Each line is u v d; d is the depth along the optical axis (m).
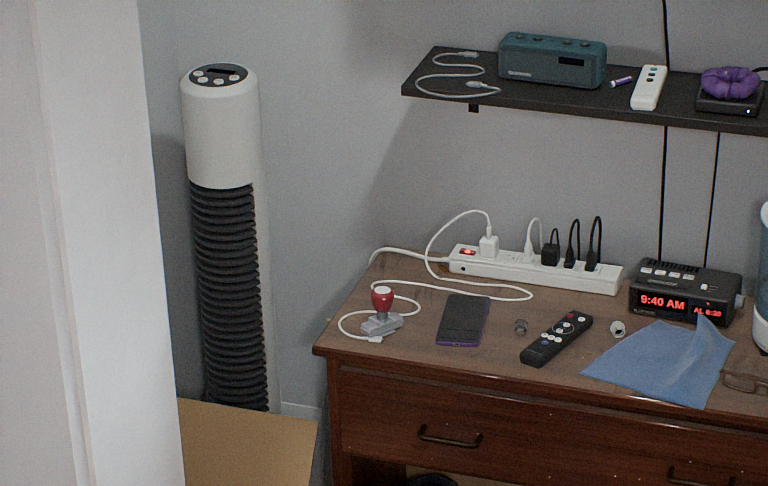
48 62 1.177
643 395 2.950
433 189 3.390
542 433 3.051
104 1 1.237
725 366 3.015
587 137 3.239
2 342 1.267
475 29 3.215
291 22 3.329
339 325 3.157
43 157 1.198
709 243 3.254
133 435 1.369
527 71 3.053
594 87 3.024
